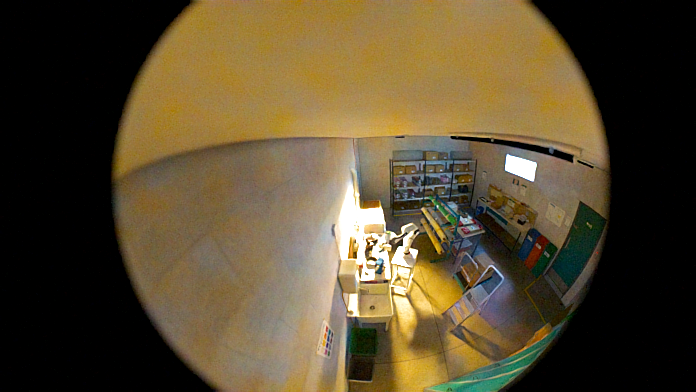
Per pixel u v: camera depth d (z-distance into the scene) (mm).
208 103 59
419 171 5307
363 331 1401
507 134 509
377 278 1929
